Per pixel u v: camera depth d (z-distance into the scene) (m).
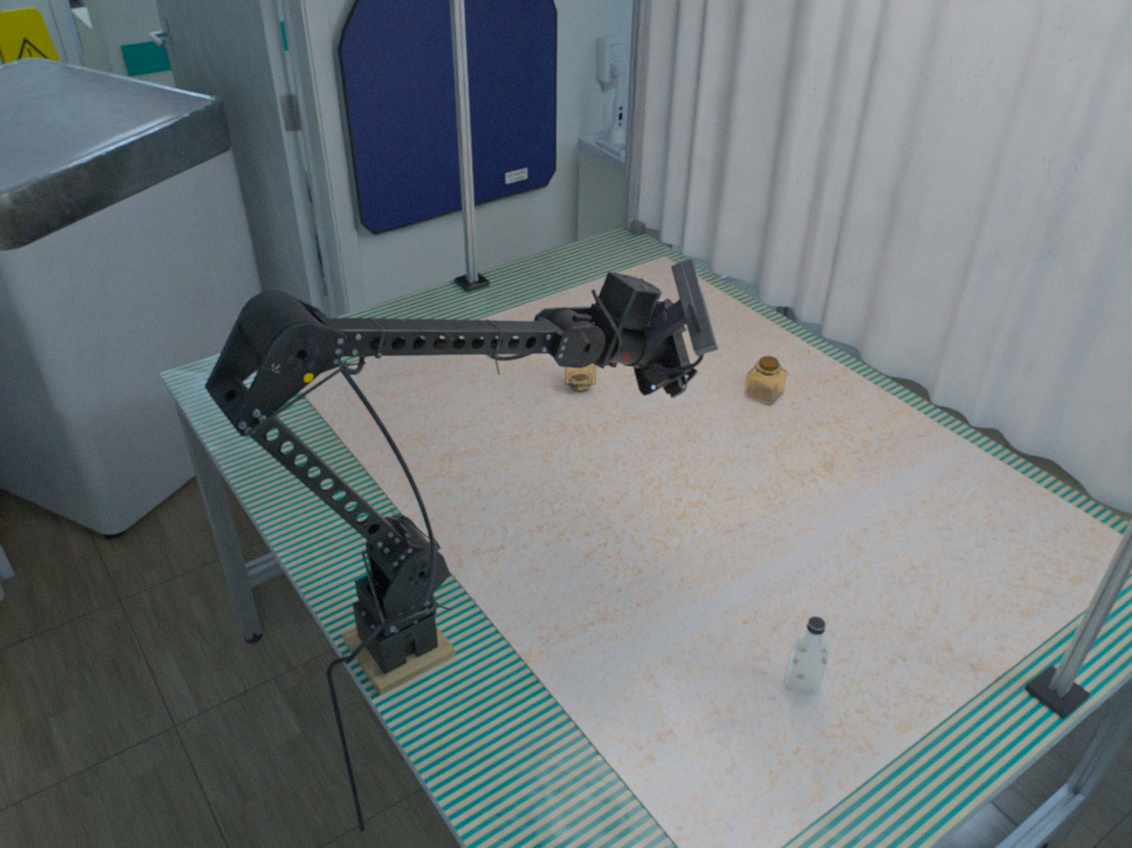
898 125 1.730
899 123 1.727
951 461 1.708
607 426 1.771
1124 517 2.755
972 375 1.780
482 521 1.563
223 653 2.309
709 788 1.188
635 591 1.447
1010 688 1.321
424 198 2.520
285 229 2.647
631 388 1.869
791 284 2.101
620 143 2.655
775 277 2.097
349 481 1.640
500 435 1.744
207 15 2.568
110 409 2.433
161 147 2.346
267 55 2.285
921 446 1.741
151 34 2.922
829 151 1.867
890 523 1.577
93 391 2.369
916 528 1.568
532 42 2.481
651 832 1.144
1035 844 1.729
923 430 1.779
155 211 2.385
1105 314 1.542
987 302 1.698
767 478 1.662
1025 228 1.591
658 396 1.850
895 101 1.712
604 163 2.632
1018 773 1.228
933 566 1.500
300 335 0.956
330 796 2.017
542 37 2.490
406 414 1.789
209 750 2.099
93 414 2.389
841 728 1.261
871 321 1.917
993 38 1.526
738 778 1.200
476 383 1.873
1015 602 1.443
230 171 2.572
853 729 1.260
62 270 2.194
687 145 2.208
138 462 2.569
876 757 1.228
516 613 1.408
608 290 1.274
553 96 2.603
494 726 1.257
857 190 1.836
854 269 1.921
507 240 2.816
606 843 1.132
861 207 1.848
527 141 2.631
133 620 2.385
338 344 0.996
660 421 1.786
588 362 1.253
